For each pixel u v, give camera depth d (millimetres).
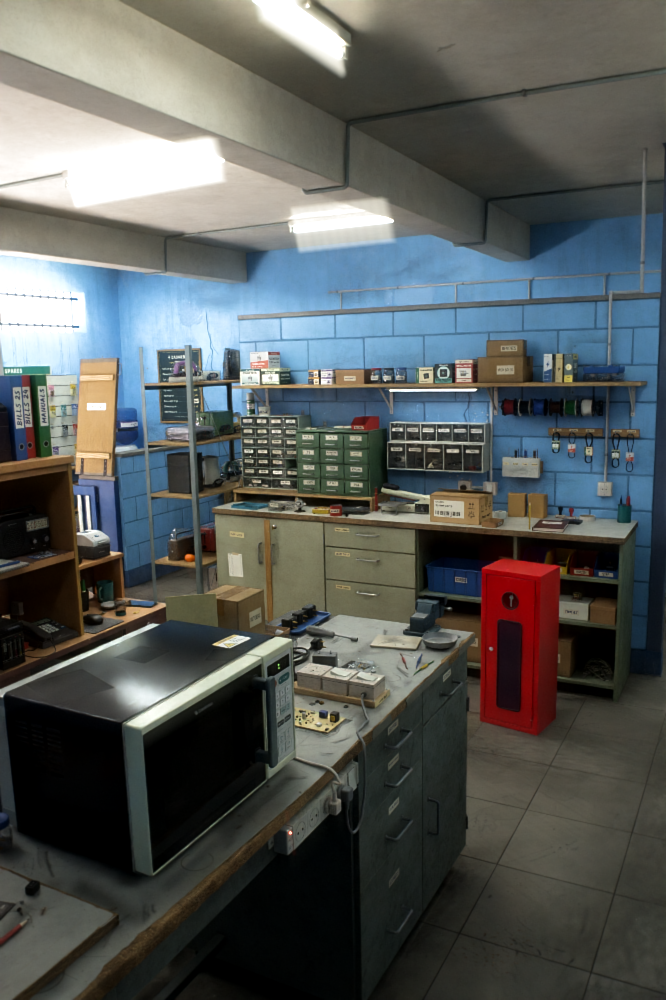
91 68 2308
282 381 5187
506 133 3915
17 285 7492
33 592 3401
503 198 5427
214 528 5209
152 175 4609
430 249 7007
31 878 1446
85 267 8232
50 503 3271
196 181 4792
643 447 4396
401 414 5025
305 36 2698
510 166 4588
